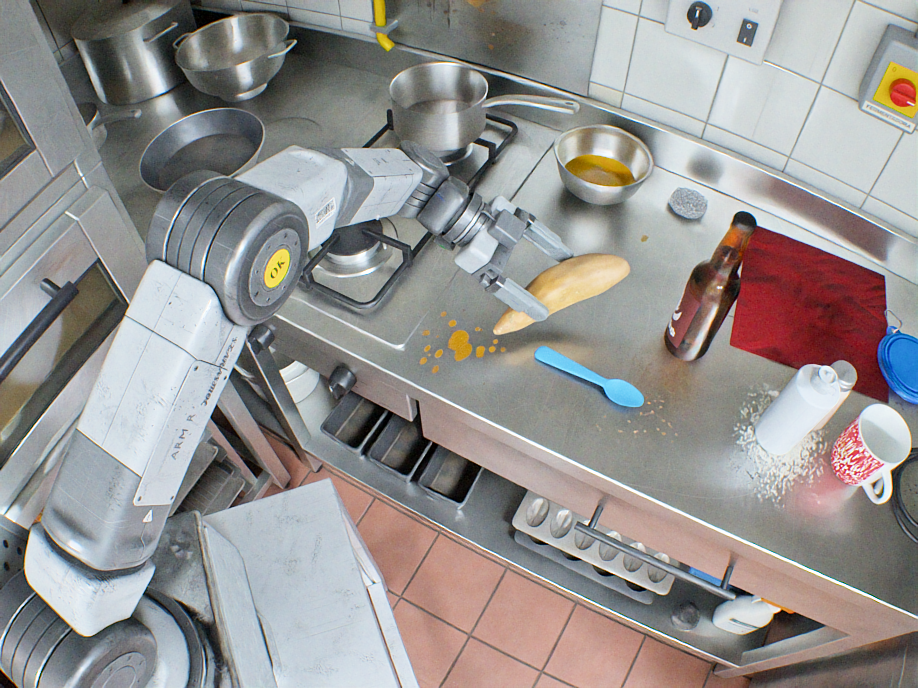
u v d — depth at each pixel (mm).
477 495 1440
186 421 421
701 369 806
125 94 1141
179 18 1105
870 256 921
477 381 793
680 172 1019
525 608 1467
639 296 874
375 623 790
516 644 1415
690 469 725
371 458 1409
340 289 868
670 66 895
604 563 1300
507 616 1455
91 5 1172
